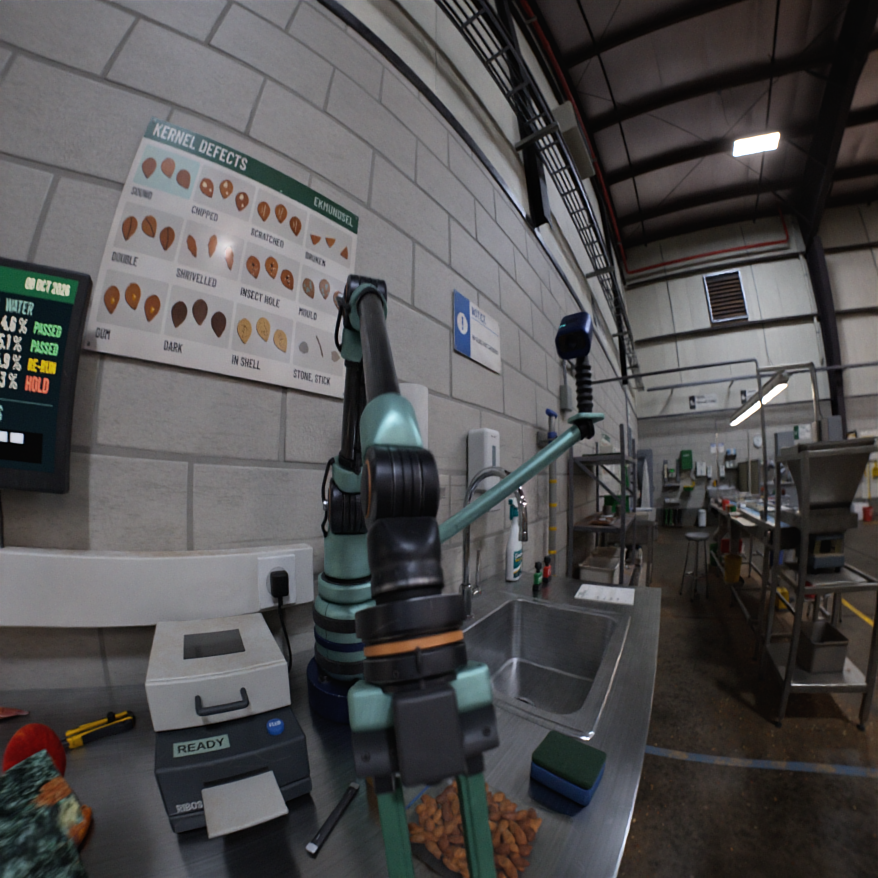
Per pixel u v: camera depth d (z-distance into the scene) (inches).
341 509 18.17
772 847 13.71
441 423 41.73
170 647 11.33
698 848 20.98
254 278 22.91
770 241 195.23
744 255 223.00
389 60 36.23
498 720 17.55
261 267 23.37
